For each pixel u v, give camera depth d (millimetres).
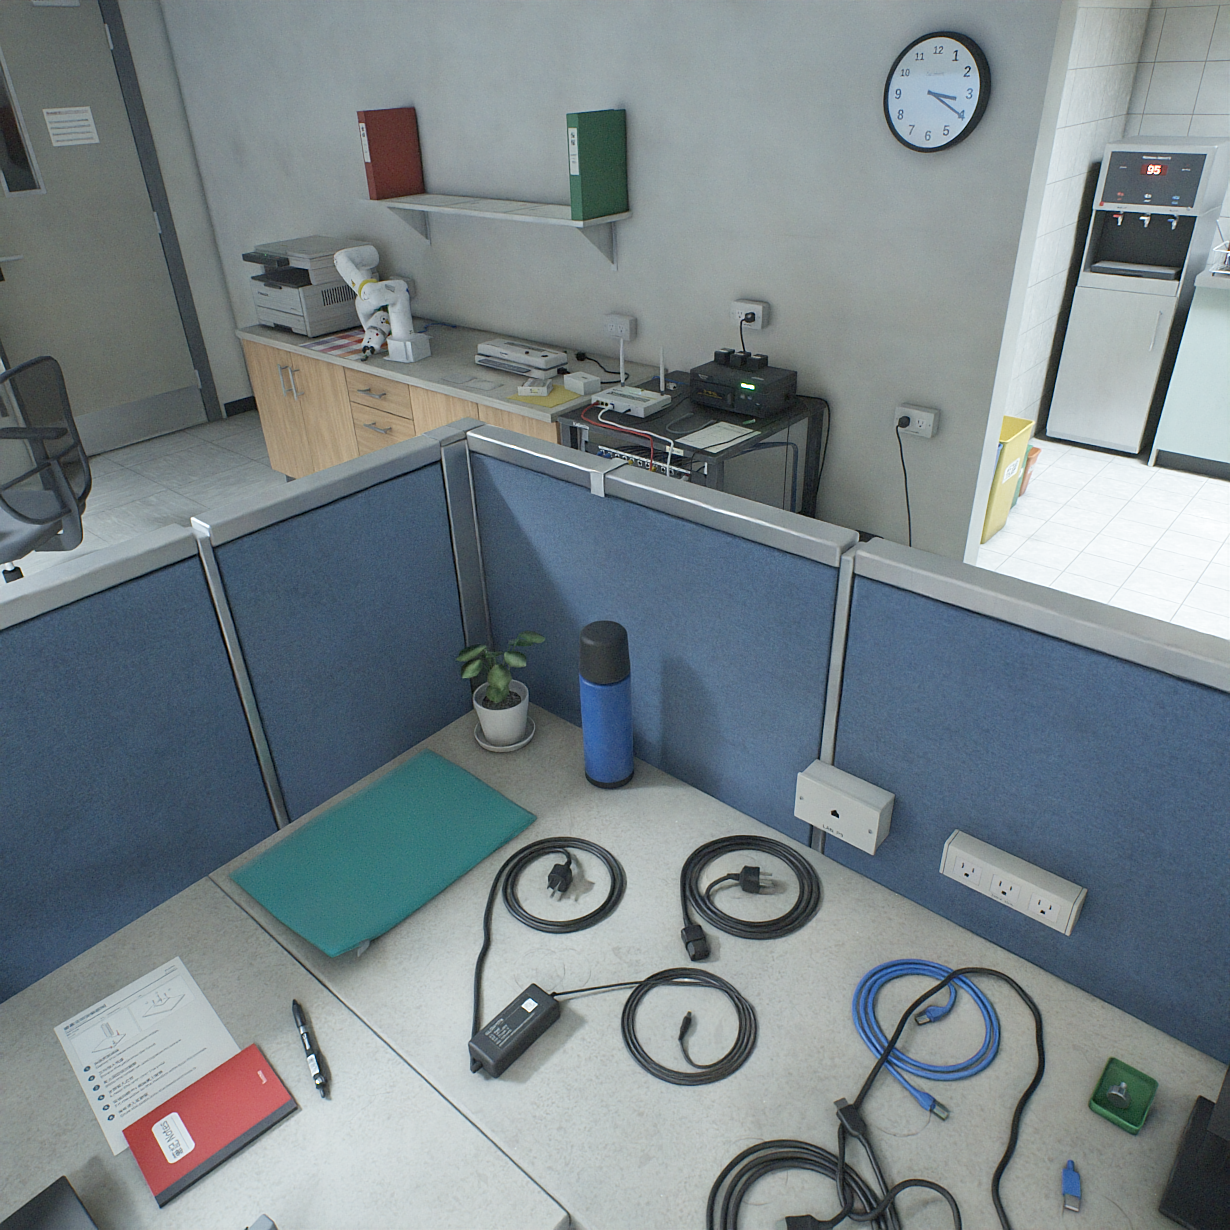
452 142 3603
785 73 2655
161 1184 952
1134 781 999
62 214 4451
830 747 1265
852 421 2962
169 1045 1094
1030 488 4172
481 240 3715
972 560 2972
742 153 2839
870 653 1159
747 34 2681
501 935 1216
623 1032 1086
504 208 3337
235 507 1276
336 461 4000
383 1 3542
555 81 3178
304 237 4113
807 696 1257
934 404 2763
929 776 1177
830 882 1275
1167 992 1078
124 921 1320
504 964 1177
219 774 1362
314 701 1452
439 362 3525
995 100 2338
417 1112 1015
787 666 1259
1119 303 4178
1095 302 4239
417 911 1255
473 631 1669
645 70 2939
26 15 4112
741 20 2676
